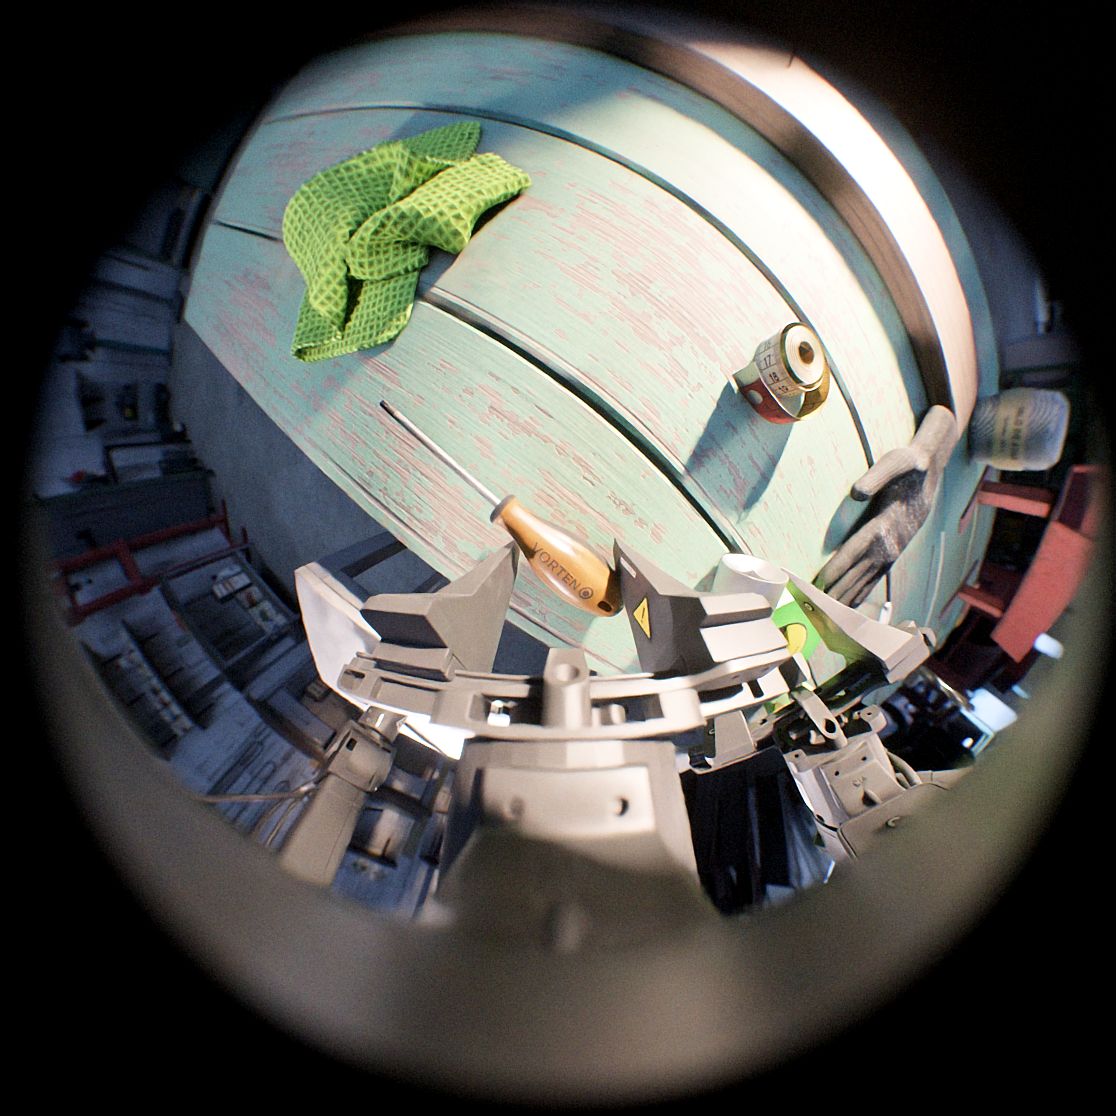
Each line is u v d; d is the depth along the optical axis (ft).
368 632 0.630
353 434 0.354
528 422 0.352
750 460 0.347
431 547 0.455
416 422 0.350
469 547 0.450
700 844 5.262
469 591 0.249
